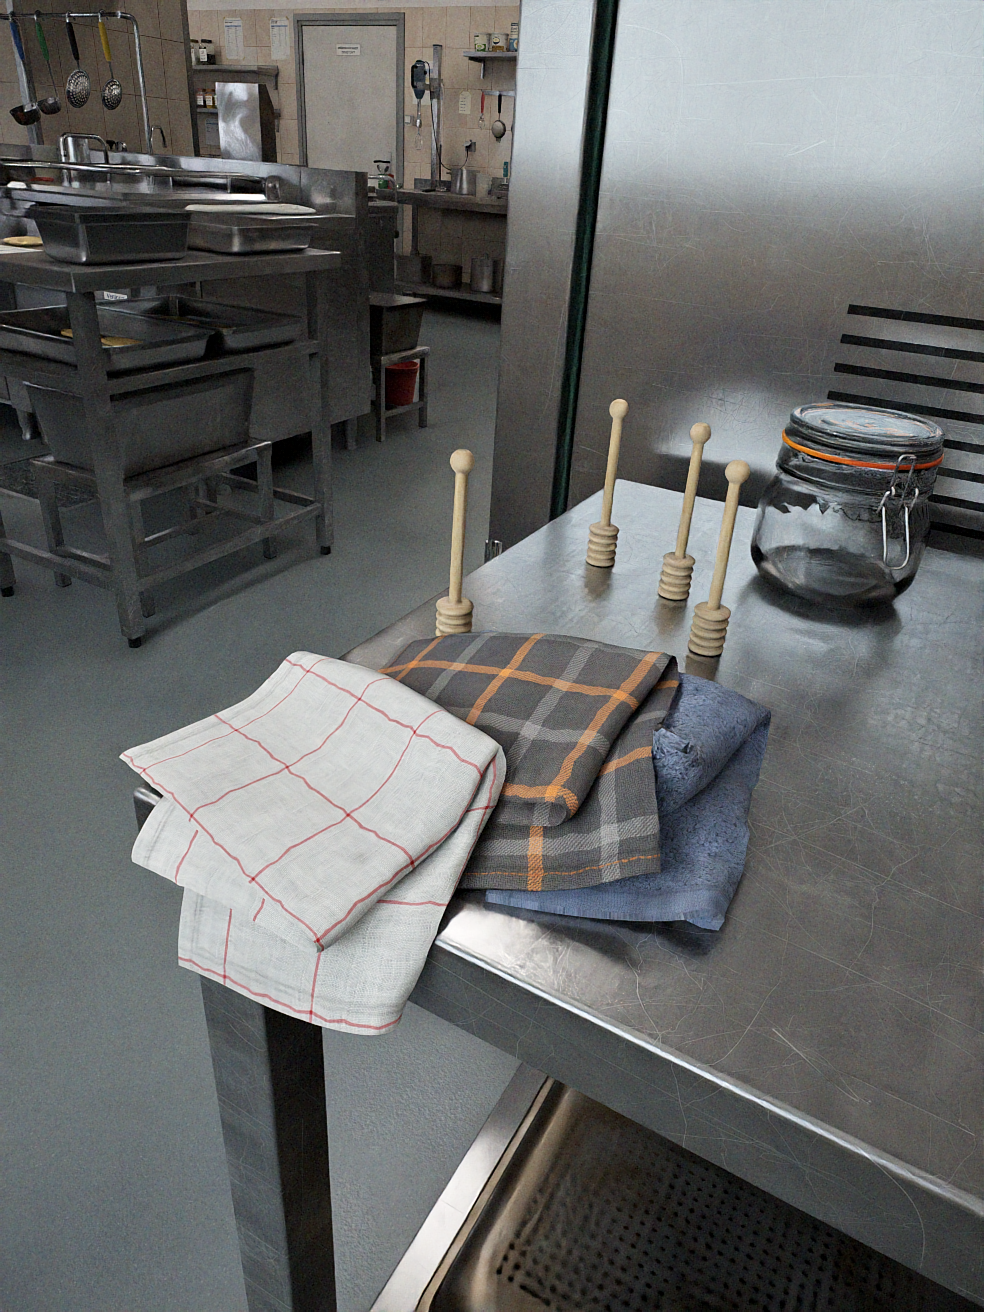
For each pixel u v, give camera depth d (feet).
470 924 1.029
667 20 2.204
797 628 1.763
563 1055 0.973
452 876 1.049
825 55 2.074
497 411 2.892
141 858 1.142
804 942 1.035
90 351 6.044
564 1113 2.670
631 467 2.721
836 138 2.128
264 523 8.720
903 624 1.808
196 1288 3.199
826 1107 0.852
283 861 1.069
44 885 4.863
